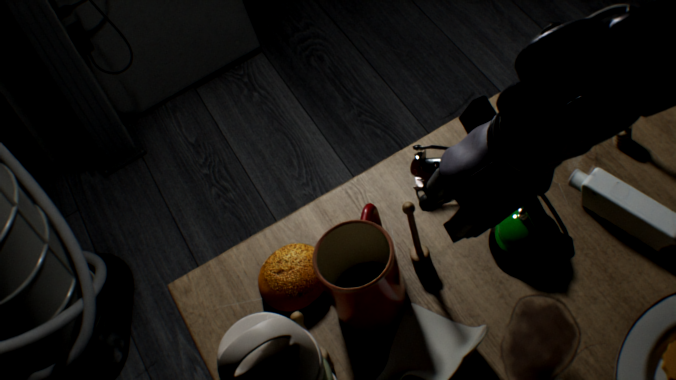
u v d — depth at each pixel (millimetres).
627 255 882
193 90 2211
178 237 1951
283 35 2261
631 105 559
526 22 2120
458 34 2140
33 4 1721
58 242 1680
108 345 1790
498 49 2086
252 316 711
